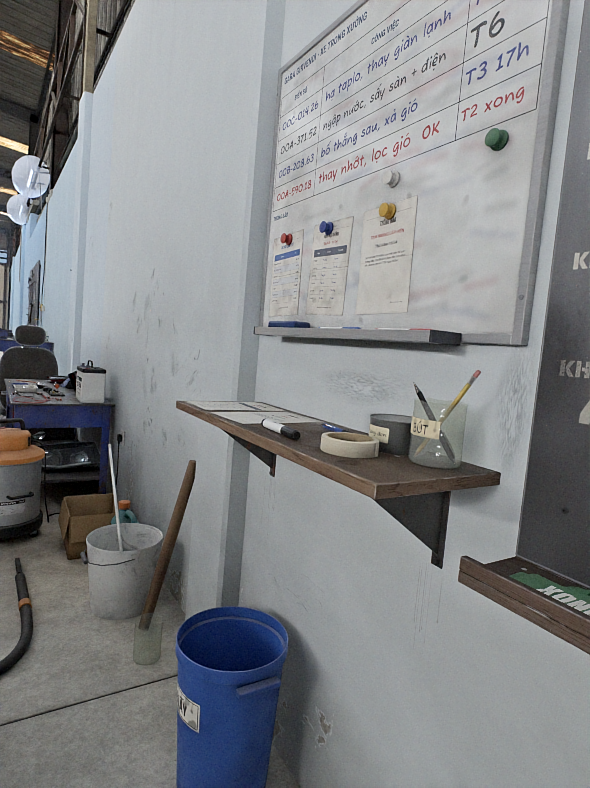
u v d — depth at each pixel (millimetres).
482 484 724
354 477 650
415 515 800
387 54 971
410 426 807
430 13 877
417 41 902
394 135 947
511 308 723
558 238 642
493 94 760
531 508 662
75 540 2220
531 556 660
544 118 683
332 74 1129
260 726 1081
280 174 1321
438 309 841
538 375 660
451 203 824
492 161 758
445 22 847
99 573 1772
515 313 712
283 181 1306
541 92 688
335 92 1117
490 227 758
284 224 1295
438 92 855
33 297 8325
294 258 1245
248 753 1072
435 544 833
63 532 2256
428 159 871
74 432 3830
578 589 588
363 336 898
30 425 2718
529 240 697
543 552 646
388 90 965
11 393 3003
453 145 824
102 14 5183
